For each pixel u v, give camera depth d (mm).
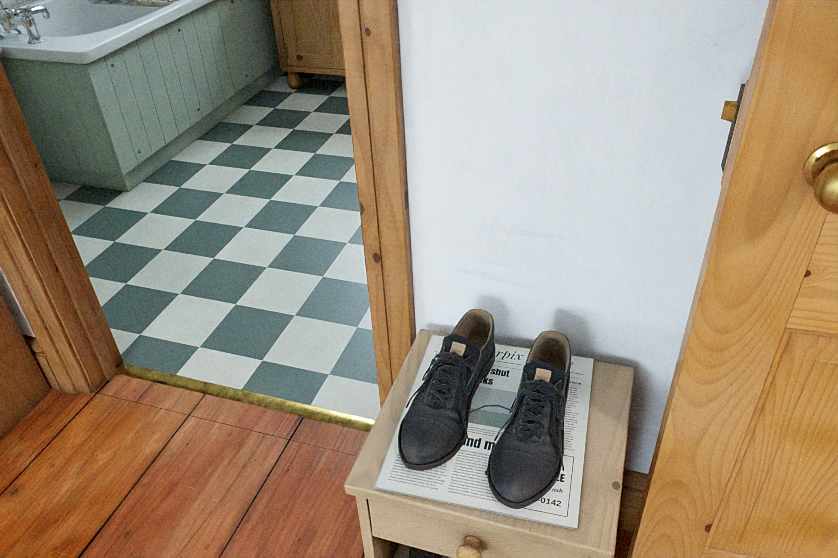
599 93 930
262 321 2015
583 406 1081
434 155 1067
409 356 1196
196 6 2842
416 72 996
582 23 884
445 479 981
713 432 967
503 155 1030
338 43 3239
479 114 1003
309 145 2953
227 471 1585
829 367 858
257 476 1570
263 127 3125
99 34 2473
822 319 817
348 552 1407
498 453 970
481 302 1211
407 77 1005
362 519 1048
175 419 1721
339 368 1842
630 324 1138
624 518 1398
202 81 2986
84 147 2591
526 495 922
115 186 2692
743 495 1037
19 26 2764
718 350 881
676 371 945
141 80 2626
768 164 723
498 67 953
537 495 934
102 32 2491
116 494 1547
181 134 2940
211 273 2221
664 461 1025
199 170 2809
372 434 1059
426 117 1033
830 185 660
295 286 2145
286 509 1496
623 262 1073
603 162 986
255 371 1847
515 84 960
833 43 641
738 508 1057
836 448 932
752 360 877
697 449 994
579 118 959
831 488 978
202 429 1691
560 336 1092
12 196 1472
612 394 1104
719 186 953
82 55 2331
